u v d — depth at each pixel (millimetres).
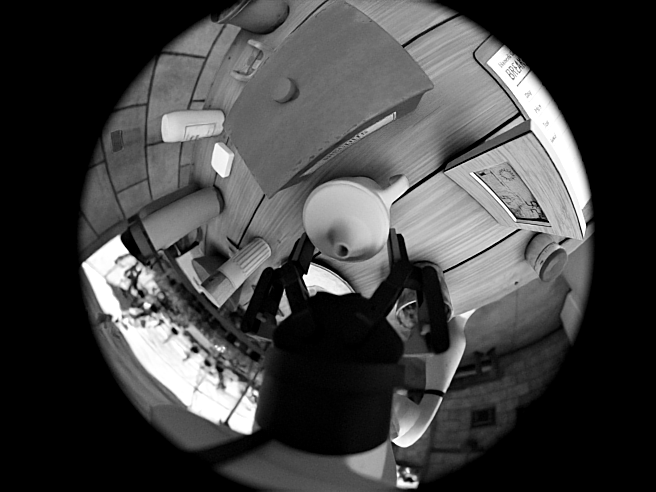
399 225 215
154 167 386
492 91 69
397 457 1454
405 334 1552
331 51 69
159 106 206
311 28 55
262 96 107
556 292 528
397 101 83
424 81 66
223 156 234
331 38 61
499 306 926
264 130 128
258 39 100
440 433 940
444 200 172
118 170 196
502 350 1193
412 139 149
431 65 86
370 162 183
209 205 278
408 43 79
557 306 543
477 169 99
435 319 72
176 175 565
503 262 169
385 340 73
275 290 132
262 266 396
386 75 73
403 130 147
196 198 250
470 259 195
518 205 91
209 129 184
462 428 785
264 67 87
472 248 185
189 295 1189
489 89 70
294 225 281
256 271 424
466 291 224
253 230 332
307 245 147
